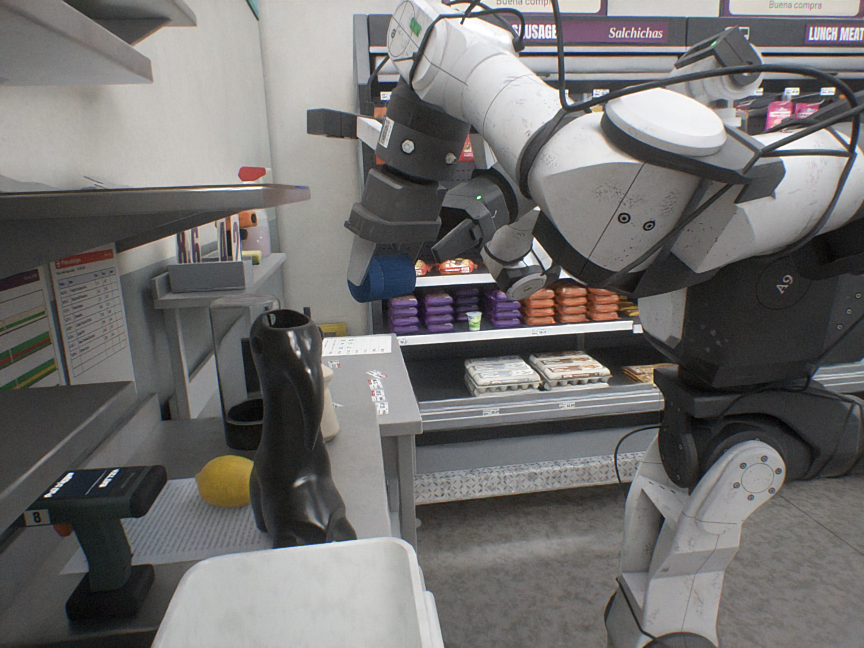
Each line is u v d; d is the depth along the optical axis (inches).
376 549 20.74
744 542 82.01
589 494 96.28
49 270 29.60
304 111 114.65
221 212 38.44
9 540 24.43
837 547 80.05
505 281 36.78
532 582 75.42
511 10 18.92
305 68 112.84
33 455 13.40
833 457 29.23
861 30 84.48
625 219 14.53
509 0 82.26
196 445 38.58
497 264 36.70
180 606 18.00
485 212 25.40
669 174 13.49
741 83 24.81
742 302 25.02
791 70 12.12
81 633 22.10
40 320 28.29
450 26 17.85
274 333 22.94
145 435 39.68
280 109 113.93
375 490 32.03
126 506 21.54
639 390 95.39
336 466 34.98
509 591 73.89
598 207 14.64
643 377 104.51
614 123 13.68
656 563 30.83
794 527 85.04
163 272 47.13
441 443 90.86
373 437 38.90
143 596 23.54
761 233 14.65
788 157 15.09
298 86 113.42
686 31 81.27
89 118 35.29
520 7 82.69
